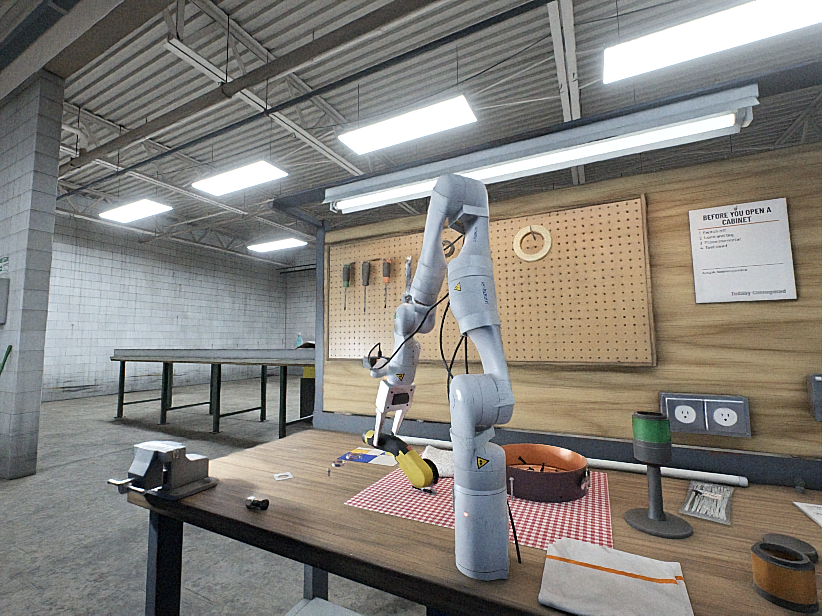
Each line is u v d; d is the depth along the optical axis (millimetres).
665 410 1057
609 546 694
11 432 3498
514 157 1048
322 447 1374
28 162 3792
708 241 1076
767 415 994
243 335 12905
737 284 1038
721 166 1079
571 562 640
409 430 1467
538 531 752
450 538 732
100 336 9166
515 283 1300
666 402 1051
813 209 982
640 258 1156
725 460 1021
